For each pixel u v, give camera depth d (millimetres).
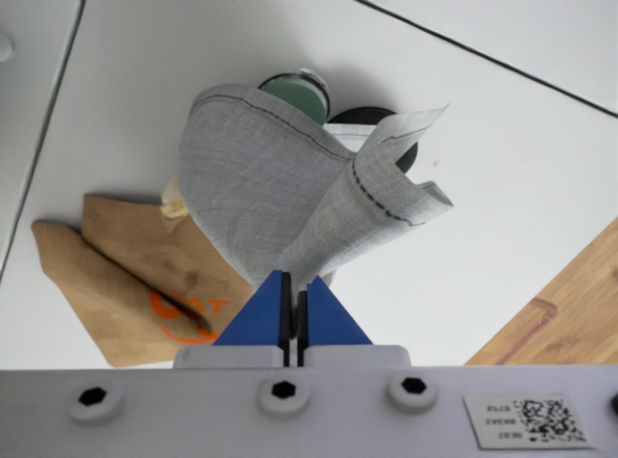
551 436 54
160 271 371
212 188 172
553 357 1447
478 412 57
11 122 337
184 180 184
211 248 366
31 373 60
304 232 109
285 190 178
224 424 55
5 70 319
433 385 57
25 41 309
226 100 204
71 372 61
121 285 370
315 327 94
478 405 58
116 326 426
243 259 135
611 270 1282
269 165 194
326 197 107
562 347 1426
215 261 368
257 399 58
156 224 359
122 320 419
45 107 332
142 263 371
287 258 114
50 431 53
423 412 56
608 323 1377
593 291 1318
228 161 186
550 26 304
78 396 55
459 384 61
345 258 108
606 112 355
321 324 95
